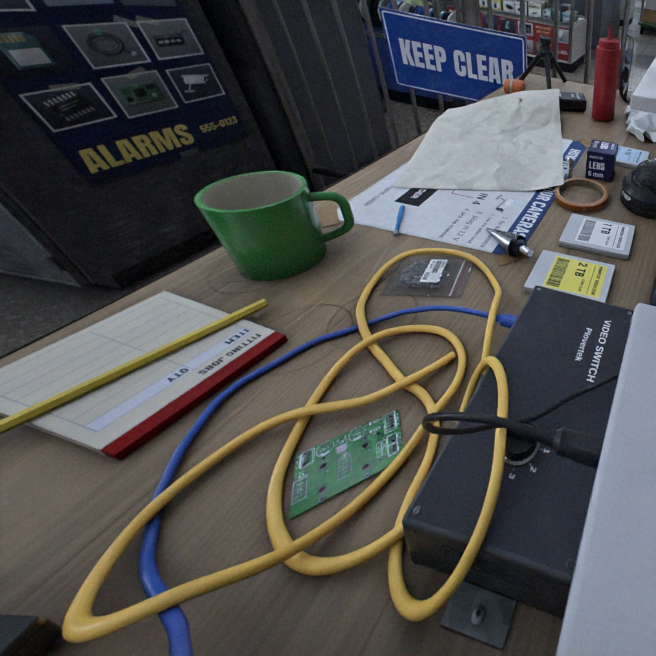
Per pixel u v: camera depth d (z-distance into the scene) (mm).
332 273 481
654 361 163
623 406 146
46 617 255
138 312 416
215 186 446
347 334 417
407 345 411
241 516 302
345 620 266
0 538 298
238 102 1569
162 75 1372
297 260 468
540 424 305
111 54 1273
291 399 363
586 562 112
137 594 276
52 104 1204
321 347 404
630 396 149
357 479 318
